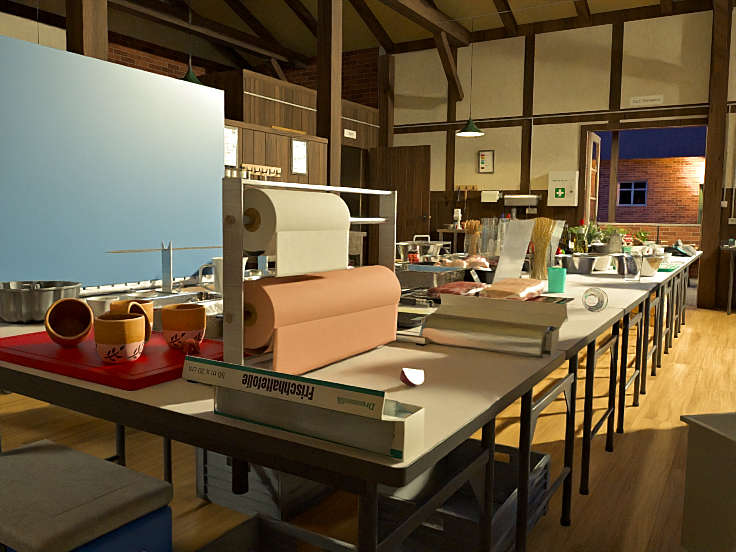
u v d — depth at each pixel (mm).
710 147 7203
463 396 1035
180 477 2438
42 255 2070
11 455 1664
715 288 7366
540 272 2972
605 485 2414
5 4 7654
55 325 1295
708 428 1754
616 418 3235
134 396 1008
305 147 5794
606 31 7873
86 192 2198
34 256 2046
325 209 1165
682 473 2534
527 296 2039
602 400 3557
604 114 7957
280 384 774
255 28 9679
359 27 9285
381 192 1417
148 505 1450
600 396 3637
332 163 6124
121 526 1408
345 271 1300
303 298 1117
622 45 7784
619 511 2198
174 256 2566
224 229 1036
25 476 1530
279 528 1645
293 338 1096
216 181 2749
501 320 1469
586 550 1935
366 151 9288
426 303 2077
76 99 2143
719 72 7091
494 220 3460
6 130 1942
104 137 2248
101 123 2233
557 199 8204
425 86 9250
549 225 2929
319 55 6077
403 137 9504
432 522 2061
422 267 2900
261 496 2091
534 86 8403
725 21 6640
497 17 8411
